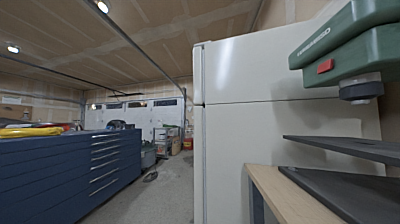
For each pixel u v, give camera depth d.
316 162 0.292
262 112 0.339
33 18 1.064
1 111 2.143
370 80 0.151
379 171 0.257
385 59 0.123
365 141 0.177
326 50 0.174
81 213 0.536
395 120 0.257
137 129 0.938
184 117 2.305
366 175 0.215
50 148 0.439
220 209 0.358
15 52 1.581
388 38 0.123
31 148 0.393
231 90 0.371
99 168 0.624
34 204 0.398
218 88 0.385
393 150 0.123
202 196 0.381
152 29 1.198
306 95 0.308
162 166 1.279
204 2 0.929
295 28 0.326
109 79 2.607
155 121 2.549
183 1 0.920
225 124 0.370
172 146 1.681
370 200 0.148
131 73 2.288
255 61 0.354
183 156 1.641
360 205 0.139
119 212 0.633
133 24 1.135
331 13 0.390
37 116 2.589
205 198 0.387
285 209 0.149
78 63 1.887
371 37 0.130
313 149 0.296
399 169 0.252
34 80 2.555
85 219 0.589
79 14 1.027
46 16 1.045
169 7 0.968
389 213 0.127
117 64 1.926
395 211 0.130
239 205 0.342
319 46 0.175
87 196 0.563
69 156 0.496
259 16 0.986
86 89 3.400
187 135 2.337
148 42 1.395
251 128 0.345
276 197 0.173
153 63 1.144
